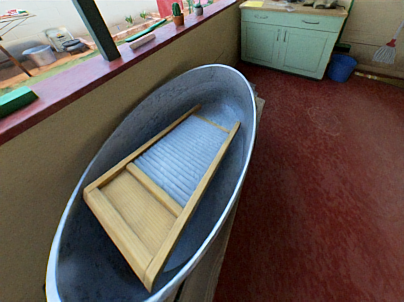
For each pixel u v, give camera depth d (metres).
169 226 0.372
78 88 0.474
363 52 1.714
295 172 0.946
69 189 0.500
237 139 0.755
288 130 1.188
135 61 0.634
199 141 0.652
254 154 1.047
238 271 0.647
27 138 0.395
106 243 0.413
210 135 0.690
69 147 0.481
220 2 1.559
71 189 0.505
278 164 0.988
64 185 0.485
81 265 0.336
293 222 0.763
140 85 0.689
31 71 2.103
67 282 0.297
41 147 0.422
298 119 1.268
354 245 0.693
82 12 0.504
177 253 0.459
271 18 1.517
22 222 0.412
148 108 0.696
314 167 0.965
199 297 0.402
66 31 2.599
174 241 0.337
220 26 1.380
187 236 0.487
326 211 0.792
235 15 1.700
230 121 0.845
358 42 1.693
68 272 0.310
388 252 0.673
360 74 1.701
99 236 0.410
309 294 0.595
